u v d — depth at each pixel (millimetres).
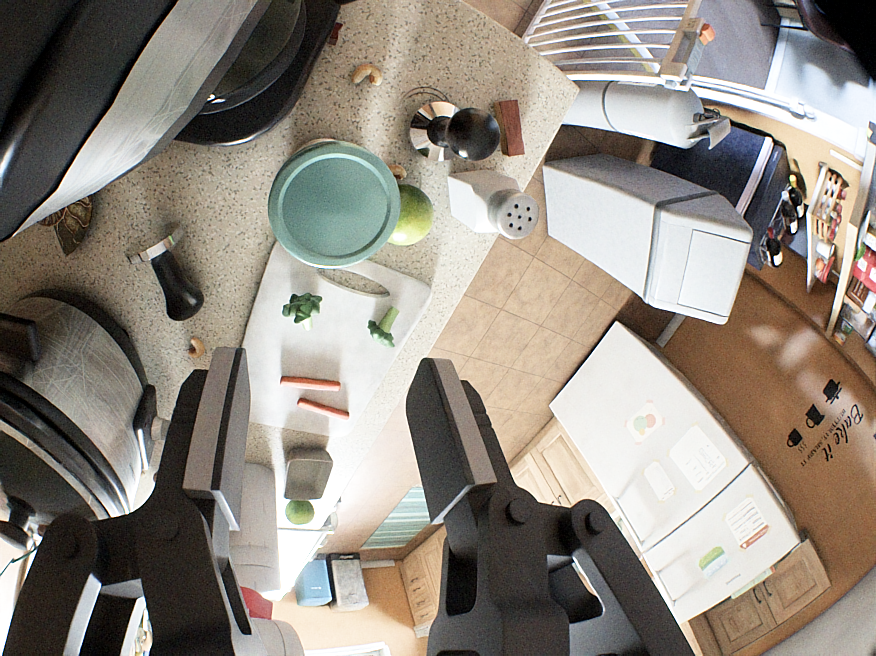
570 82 236
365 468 2191
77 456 190
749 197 706
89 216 211
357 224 166
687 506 1158
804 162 446
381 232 172
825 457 773
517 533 53
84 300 253
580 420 1897
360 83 220
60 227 203
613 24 688
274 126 206
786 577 676
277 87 182
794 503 904
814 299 893
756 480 863
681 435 1287
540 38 768
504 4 670
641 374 1569
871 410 492
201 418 57
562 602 61
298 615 2684
